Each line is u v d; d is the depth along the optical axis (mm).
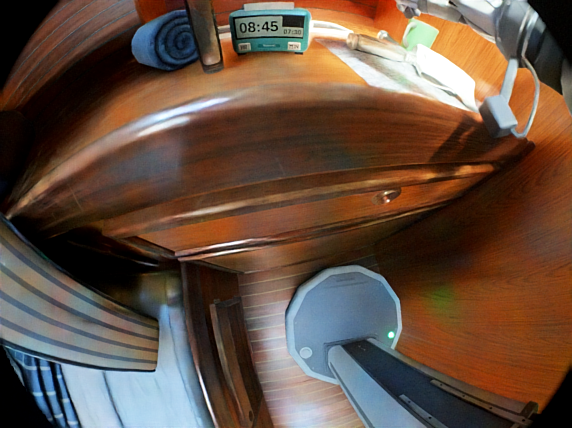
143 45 110
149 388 201
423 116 80
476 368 246
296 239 305
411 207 292
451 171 172
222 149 82
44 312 50
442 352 413
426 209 343
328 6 357
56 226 78
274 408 583
